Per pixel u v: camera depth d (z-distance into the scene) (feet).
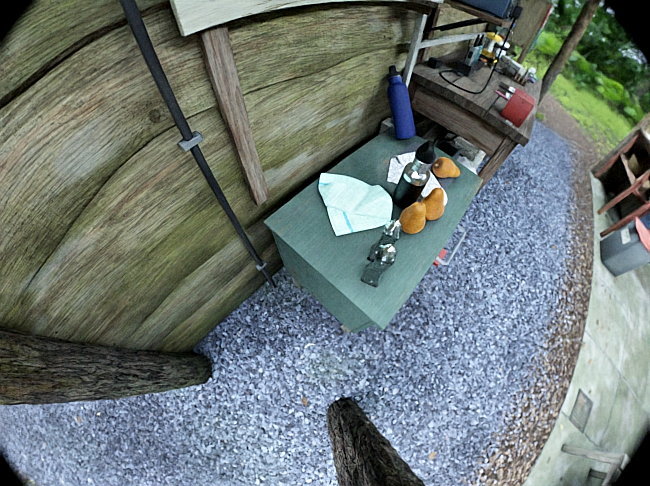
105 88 0.644
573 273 3.835
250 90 1.234
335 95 1.869
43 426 2.147
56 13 0.281
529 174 5.286
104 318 1.400
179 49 0.775
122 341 1.688
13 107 0.365
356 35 1.455
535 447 2.306
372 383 3.100
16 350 0.613
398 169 2.248
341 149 2.633
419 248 1.862
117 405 2.694
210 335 3.445
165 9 0.592
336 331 3.470
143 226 1.286
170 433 2.613
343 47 1.471
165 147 1.106
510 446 2.410
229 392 3.030
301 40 1.201
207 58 0.847
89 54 0.499
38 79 0.393
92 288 1.163
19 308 0.730
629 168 3.758
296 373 3.188
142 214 1.234
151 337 2.069
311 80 1.564
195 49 0.830
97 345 1.359
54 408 2.405
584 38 11.642
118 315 1.514
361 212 1.906
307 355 3.301
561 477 1.852
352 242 1.882
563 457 2.053
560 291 3.650
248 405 2.936
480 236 4.271
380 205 1.910
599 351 2.912
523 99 1.549
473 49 1.974
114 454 2.286
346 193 1.988
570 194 5.048
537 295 3.659
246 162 1.564
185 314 2.342
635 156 3.610
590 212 4.772
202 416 2.805
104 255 1.142
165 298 1.893
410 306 3.648
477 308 3.597
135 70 0.696
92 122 0.687
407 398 3.005
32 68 0.337
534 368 3.004
